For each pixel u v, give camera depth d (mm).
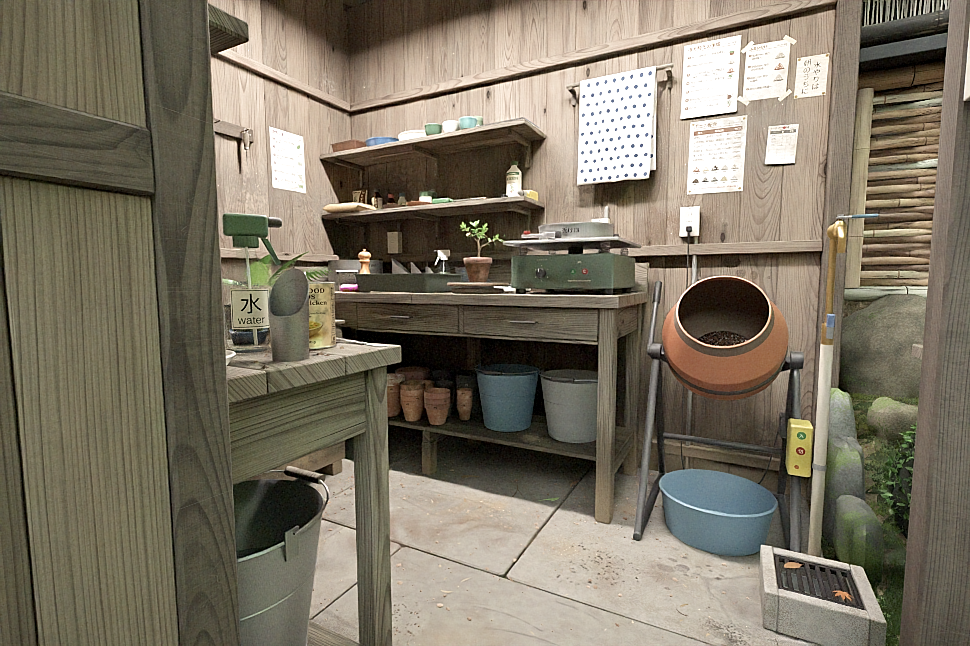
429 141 2334
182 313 463
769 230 1894
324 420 707
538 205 2251
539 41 2276
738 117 1913
